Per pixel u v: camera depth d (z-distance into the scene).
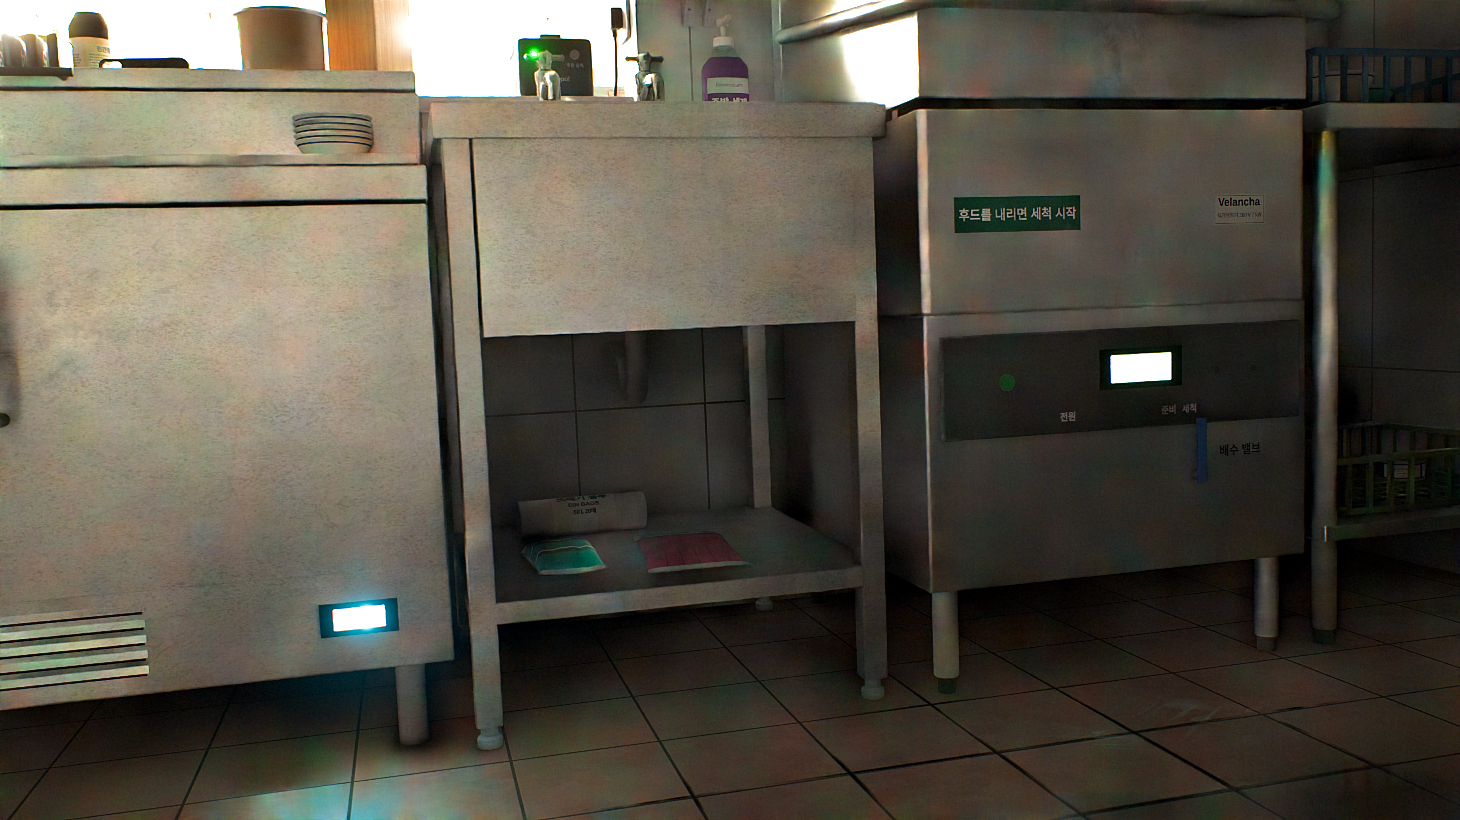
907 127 1.712
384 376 1.534
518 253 1.572
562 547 1.788
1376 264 2.527
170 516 1.480
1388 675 1.785
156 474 1.473
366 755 1.624
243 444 1.496
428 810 1.435
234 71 1.642
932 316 1.702
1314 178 1.897
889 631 2.128
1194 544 1.840
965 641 2.048
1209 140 1.795
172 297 1.463
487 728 1.629
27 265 1.420
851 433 1.755
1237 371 1.823
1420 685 1.735
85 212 1.432
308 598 1.577
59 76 1.554
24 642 1.494
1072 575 1.789
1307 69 1.942
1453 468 2.037
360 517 1.539
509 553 1.947
